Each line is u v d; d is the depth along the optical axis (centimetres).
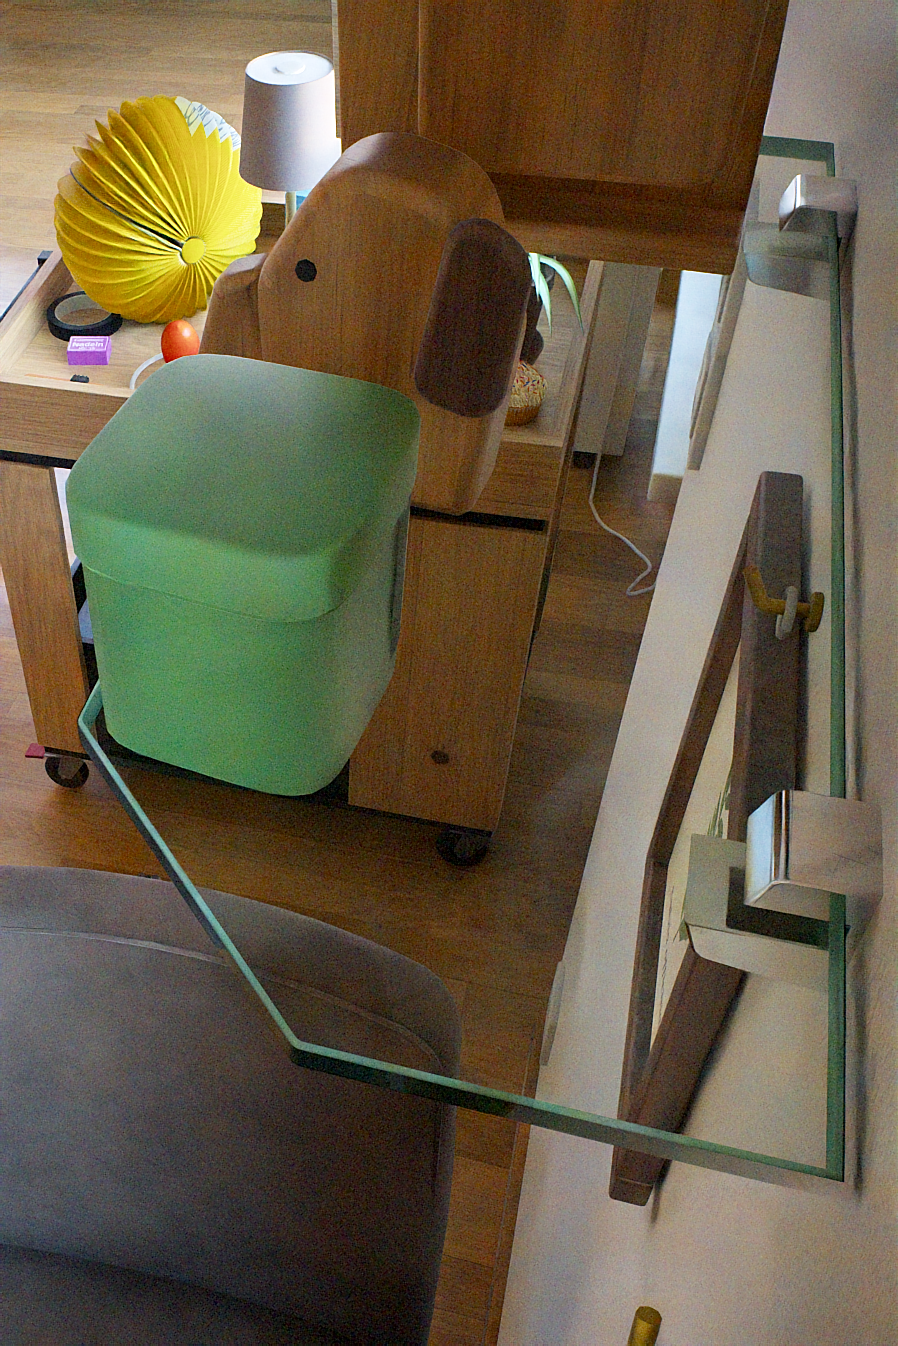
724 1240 36.5
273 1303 96.9
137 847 216.2
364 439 28.4
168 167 164.3
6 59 441.3
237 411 29.4
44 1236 99.8
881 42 45.5
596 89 36.0
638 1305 50.0
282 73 136.6
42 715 209.8
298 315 35.5
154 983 80.3
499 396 33.8
